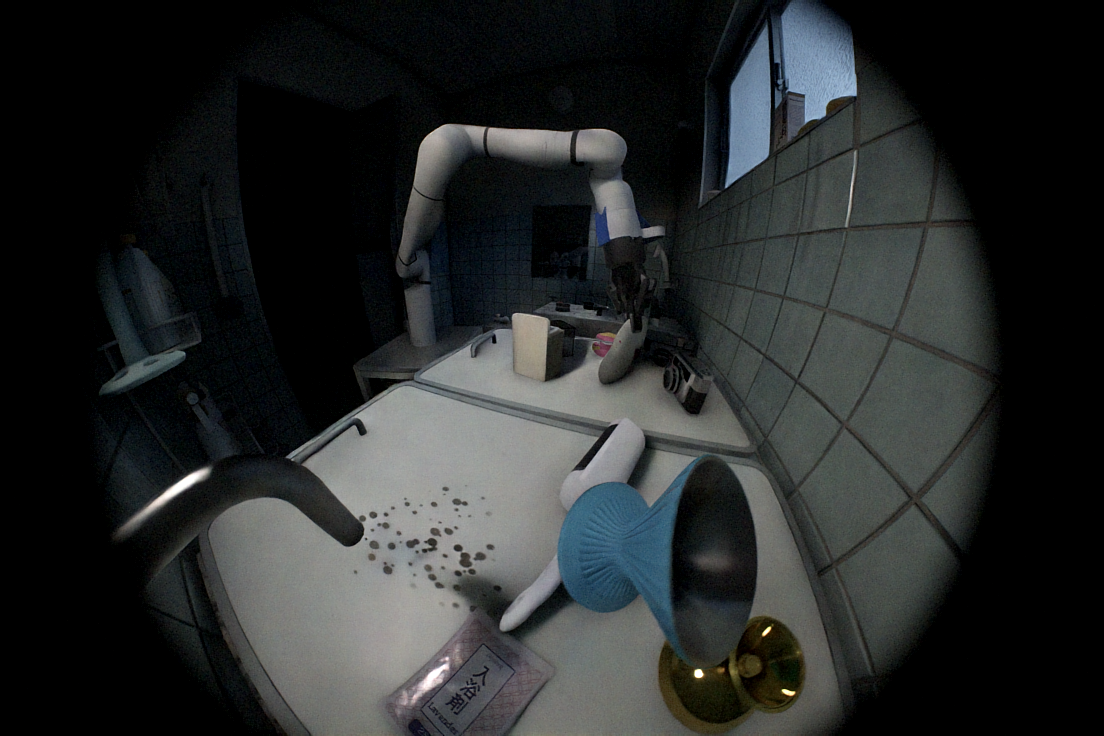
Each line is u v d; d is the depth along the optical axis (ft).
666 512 0.291
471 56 2.399
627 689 0.273
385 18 1.173
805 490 0.591
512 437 1.063
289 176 4.231
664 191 3.515
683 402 1.272
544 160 1.083
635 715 0.221
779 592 0.380
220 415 0.917
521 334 1.482
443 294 5.819
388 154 2.456
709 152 1.986
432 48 2.033
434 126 3.682
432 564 0.537
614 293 1.446
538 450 0.996
